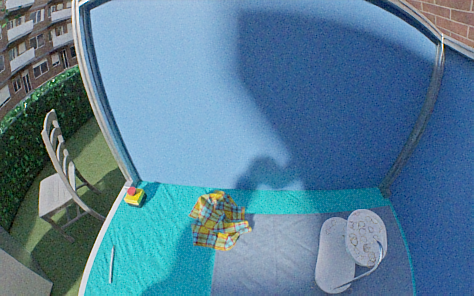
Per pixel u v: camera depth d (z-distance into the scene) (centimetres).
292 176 69.1
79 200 99.8
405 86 40.9
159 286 41.9
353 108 48.9
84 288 32.6
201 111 53.9
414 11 21.6
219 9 35.9
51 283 52.9
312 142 58.2
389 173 64.4
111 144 60.9
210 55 43.4
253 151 62.3
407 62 35.8
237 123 55.8
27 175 128.1
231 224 57.8
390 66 38.4
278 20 36.6
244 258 51.6
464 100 19.0
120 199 68.8
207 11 36.3
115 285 38.4
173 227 60.3
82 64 40.8
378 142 55.8
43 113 166.6
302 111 51.5
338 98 47.6
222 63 44.6
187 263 49.6
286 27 37.5
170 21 37.8
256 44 40.9
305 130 55.5
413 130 49.7
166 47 42.2
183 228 60.3
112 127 58.2
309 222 61.5
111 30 38.1
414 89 40.5
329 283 40.3
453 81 23.6
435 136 38.5
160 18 37.2
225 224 57.6
